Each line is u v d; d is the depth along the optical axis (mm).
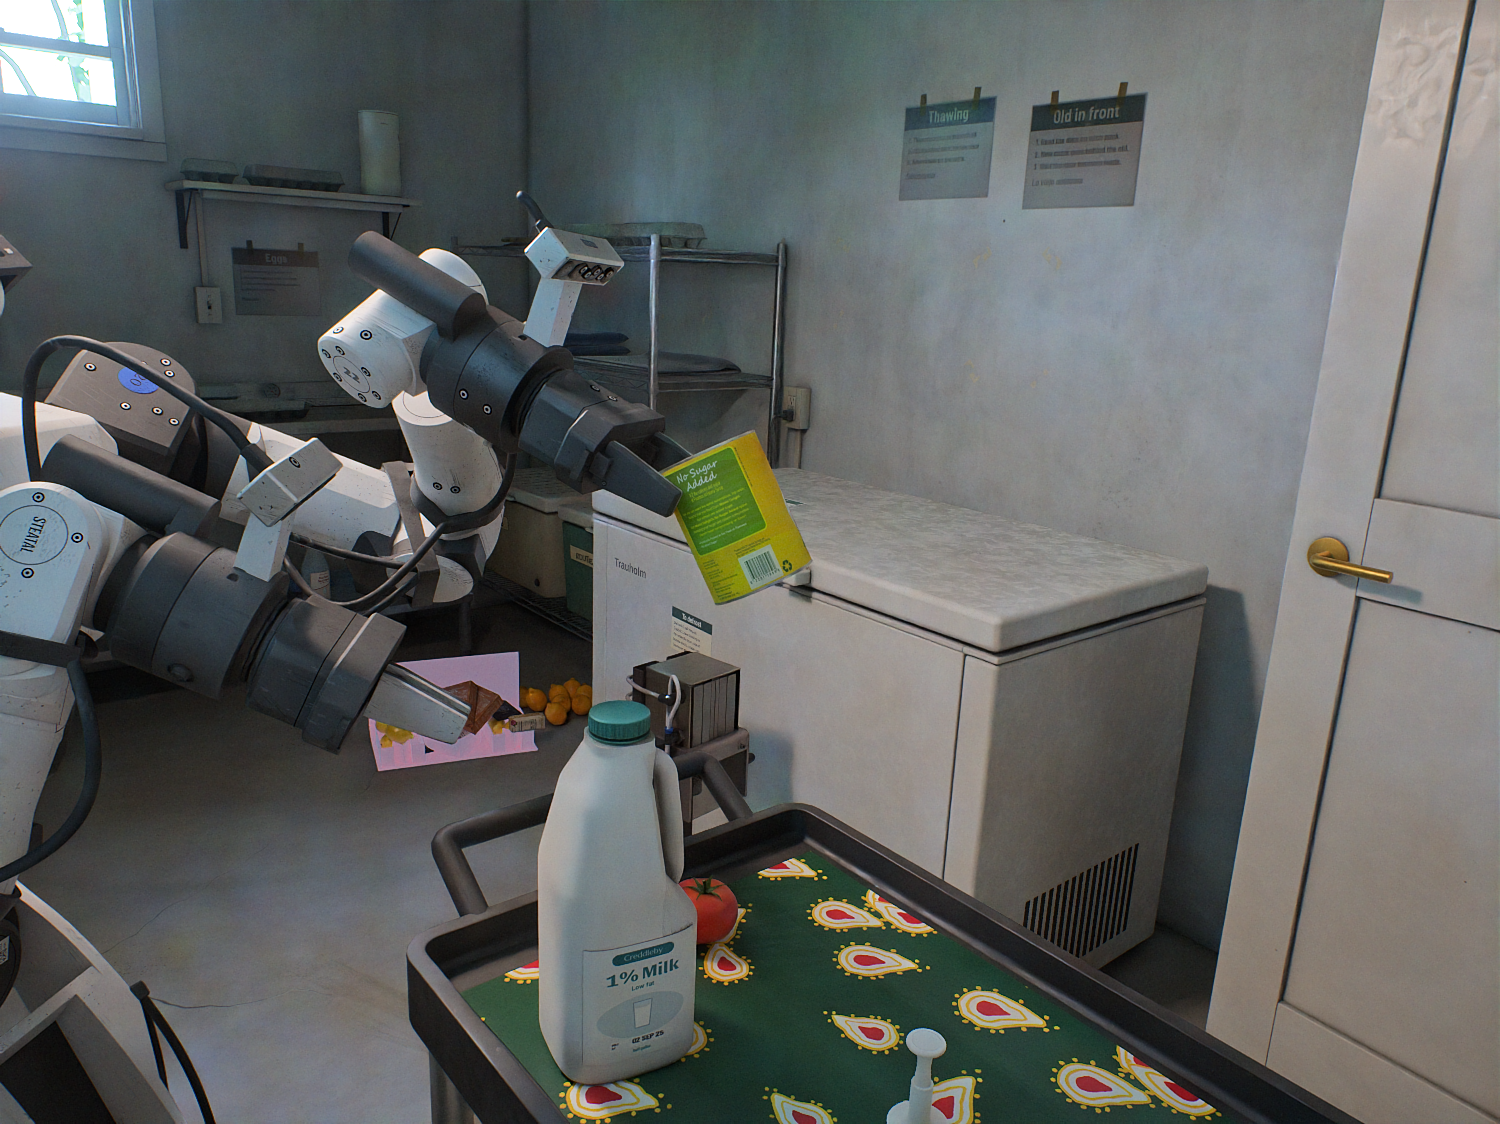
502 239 3692
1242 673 2211
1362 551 1603
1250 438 2137
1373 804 1645
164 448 861
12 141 3170
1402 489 1560
